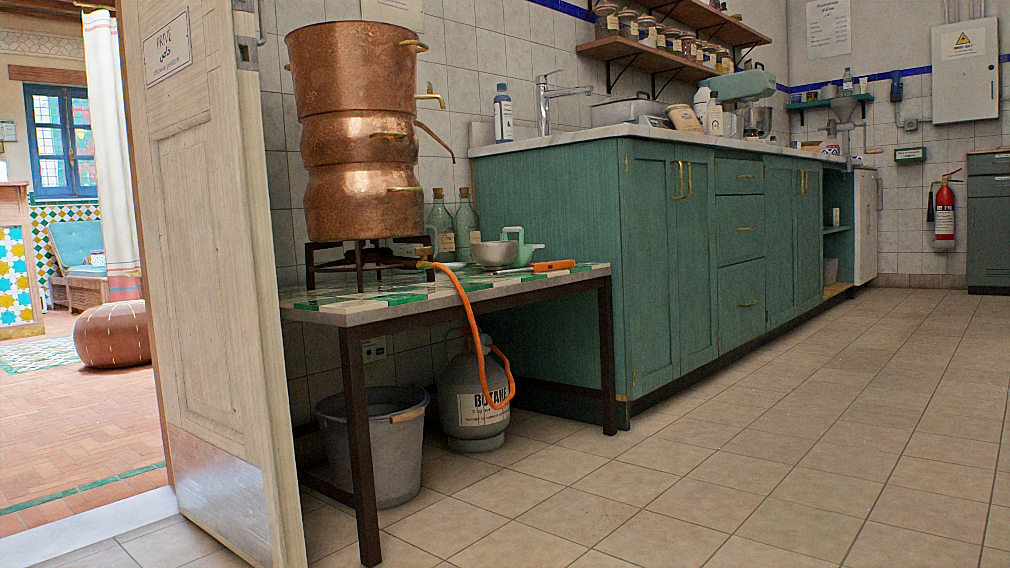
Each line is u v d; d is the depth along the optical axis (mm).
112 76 4589
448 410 1707
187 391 1301
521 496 1431
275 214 1590
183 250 1208
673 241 1947
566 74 2499
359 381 1128
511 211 2009
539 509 1362
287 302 1243
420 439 1453
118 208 4666
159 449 1869
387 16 1826
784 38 4490
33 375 3026
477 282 1416
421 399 1521
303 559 1094
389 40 1329
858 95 4134
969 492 1281
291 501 1075
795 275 2891
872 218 4139
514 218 2004
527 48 2314
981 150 3613
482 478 1545
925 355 2421
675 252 1960
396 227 1374
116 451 1866
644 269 1830
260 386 1013
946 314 3213
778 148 2596
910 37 4011
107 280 4812
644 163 1812
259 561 1135
